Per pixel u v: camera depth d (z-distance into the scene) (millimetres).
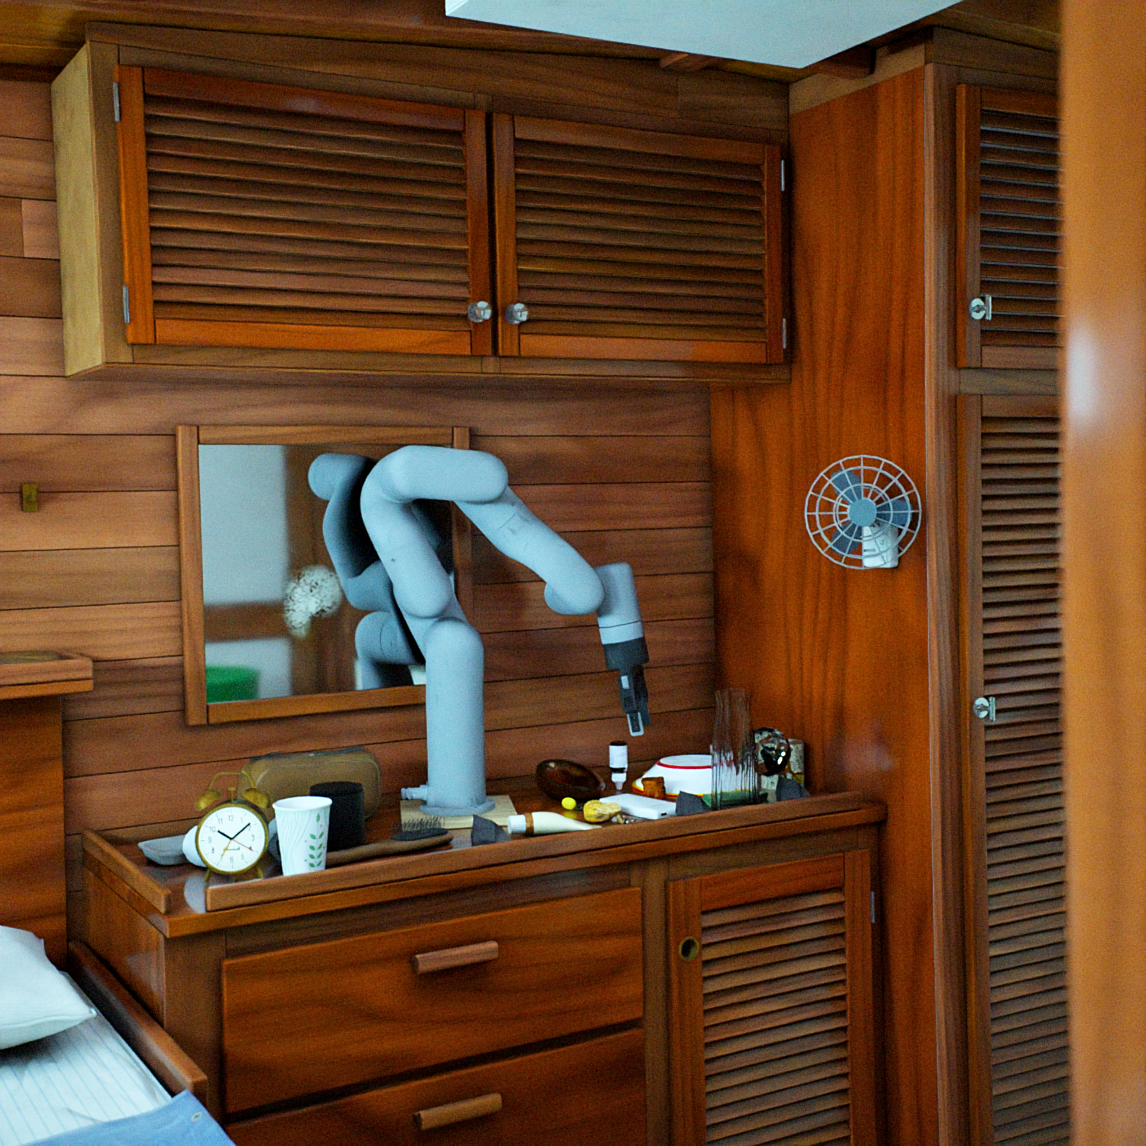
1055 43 2495
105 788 2411
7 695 2186
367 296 2323
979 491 2456
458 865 2169
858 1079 2548
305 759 2446
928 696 2468
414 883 2136
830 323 2641
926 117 2424
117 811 2421
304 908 2057
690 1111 2381
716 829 2392
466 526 2685
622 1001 2315
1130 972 569
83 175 2191
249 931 2044
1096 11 565
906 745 2518
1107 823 575
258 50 2240
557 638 2807
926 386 2444
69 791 2384
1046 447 2529
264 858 2286
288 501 2533
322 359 2299
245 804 2150
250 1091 2030
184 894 2091
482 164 2400
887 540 2499
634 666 2613
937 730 2455
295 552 2541
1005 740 2514
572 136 2479
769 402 2798
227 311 2212
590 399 2829
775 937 2464
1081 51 572
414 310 2349
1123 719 566
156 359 2177
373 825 2495
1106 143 563
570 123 2477
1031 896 2541
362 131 2305
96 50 2128
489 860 2194
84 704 2391
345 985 2092
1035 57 2515
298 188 2265
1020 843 2523
